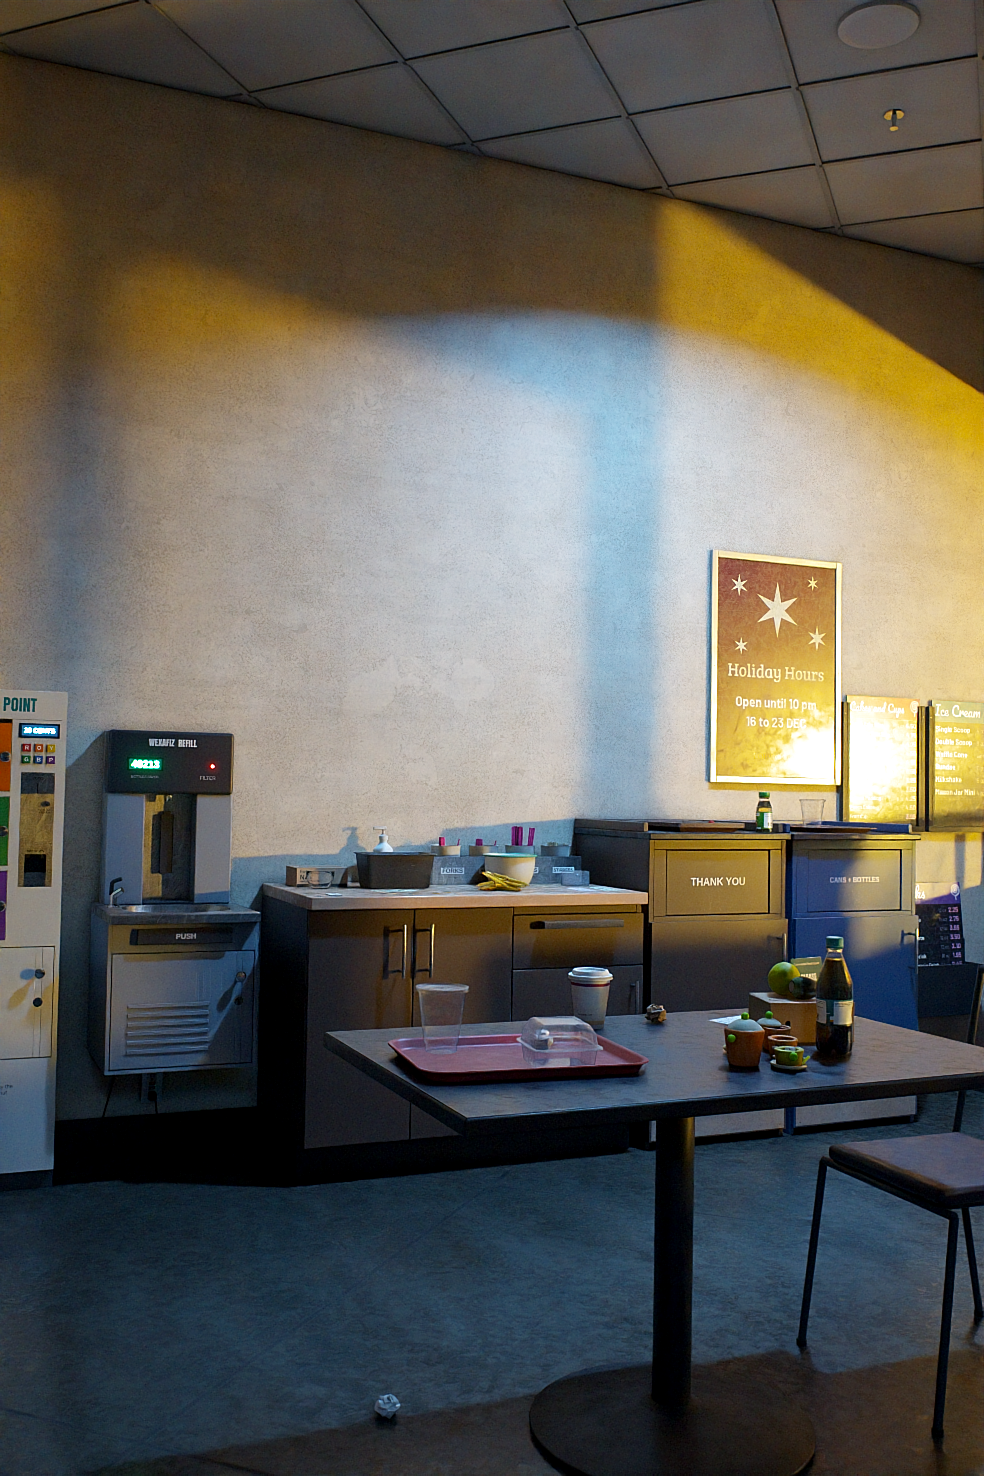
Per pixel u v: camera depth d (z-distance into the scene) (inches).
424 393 196.70
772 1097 88.44
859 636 226.50
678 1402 100.18
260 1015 182.75
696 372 215.56
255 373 186.73
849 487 226.86
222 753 177.79
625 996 179.39
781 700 219.09
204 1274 131.90
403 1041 100.16
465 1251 140.18
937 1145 117.20
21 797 158.95
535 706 201.93
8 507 173.06
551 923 173.97
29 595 173.70
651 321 212.58
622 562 208.81
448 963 169.54
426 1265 135.79
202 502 183.12
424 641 195.24
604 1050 100.57
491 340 201.33
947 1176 107.55
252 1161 172.38
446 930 169.60
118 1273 131.58
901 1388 108.83
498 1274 133.63
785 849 192.37
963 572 236.14
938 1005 225.34
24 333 174.62
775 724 218.44
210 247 184.85
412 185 197.18
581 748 204.75
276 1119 173.19
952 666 234.32
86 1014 174.55
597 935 178.07
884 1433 100.97
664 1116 85.15
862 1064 97.89
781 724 218.91
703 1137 188.82
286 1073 169.48
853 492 227.16
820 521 224.18
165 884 177.68
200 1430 99.61
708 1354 115.14
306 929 163.36
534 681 202.02
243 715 184.28
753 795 216.82
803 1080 92.06
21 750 159.15
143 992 161.02
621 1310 124.78
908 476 232.04
